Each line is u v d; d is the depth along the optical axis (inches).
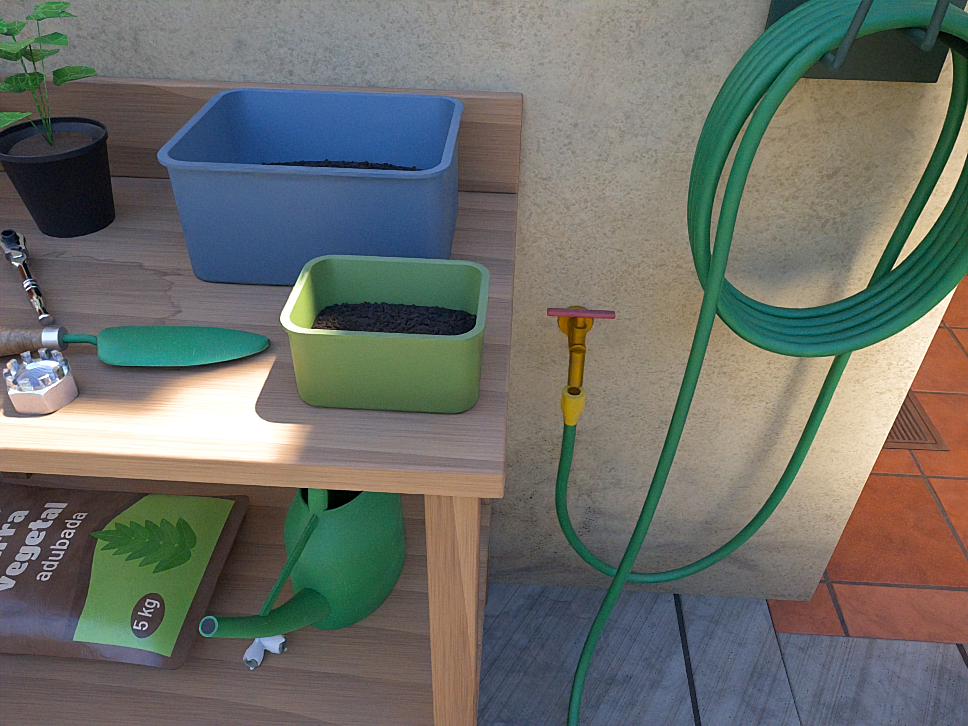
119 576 41.05
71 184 31.59
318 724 37.95
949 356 82.01
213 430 23.73
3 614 39.32
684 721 49.76
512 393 46.39
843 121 35.34
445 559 26.35
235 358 26.15
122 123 36.30
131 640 39.03
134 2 33.84
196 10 33.91
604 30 33.49
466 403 24.25
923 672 52.80
